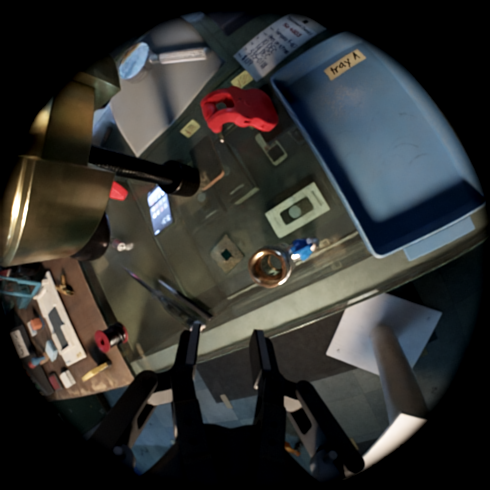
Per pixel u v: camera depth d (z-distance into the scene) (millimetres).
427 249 183
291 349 1252
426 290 947
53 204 97
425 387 981
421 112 186
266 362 138
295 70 216
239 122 216
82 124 99
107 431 81
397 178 206
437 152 187
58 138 90
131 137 338
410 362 992
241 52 250
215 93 202
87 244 346
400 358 749
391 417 540
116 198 357
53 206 98
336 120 220
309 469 1314
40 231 101
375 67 195
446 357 929
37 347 647
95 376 490
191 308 323
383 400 1078
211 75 270
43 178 86
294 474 81
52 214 100
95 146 171
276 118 238
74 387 561
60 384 596
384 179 211
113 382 459
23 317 667
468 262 854
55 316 508
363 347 1079
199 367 1546
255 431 98
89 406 1998
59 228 109
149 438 1987
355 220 203
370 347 1065
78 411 1874
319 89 222
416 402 522
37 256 118
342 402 1172
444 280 909
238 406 1465
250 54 246
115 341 386
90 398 2053
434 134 185
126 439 87
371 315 1047
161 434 1885
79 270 447
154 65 305
